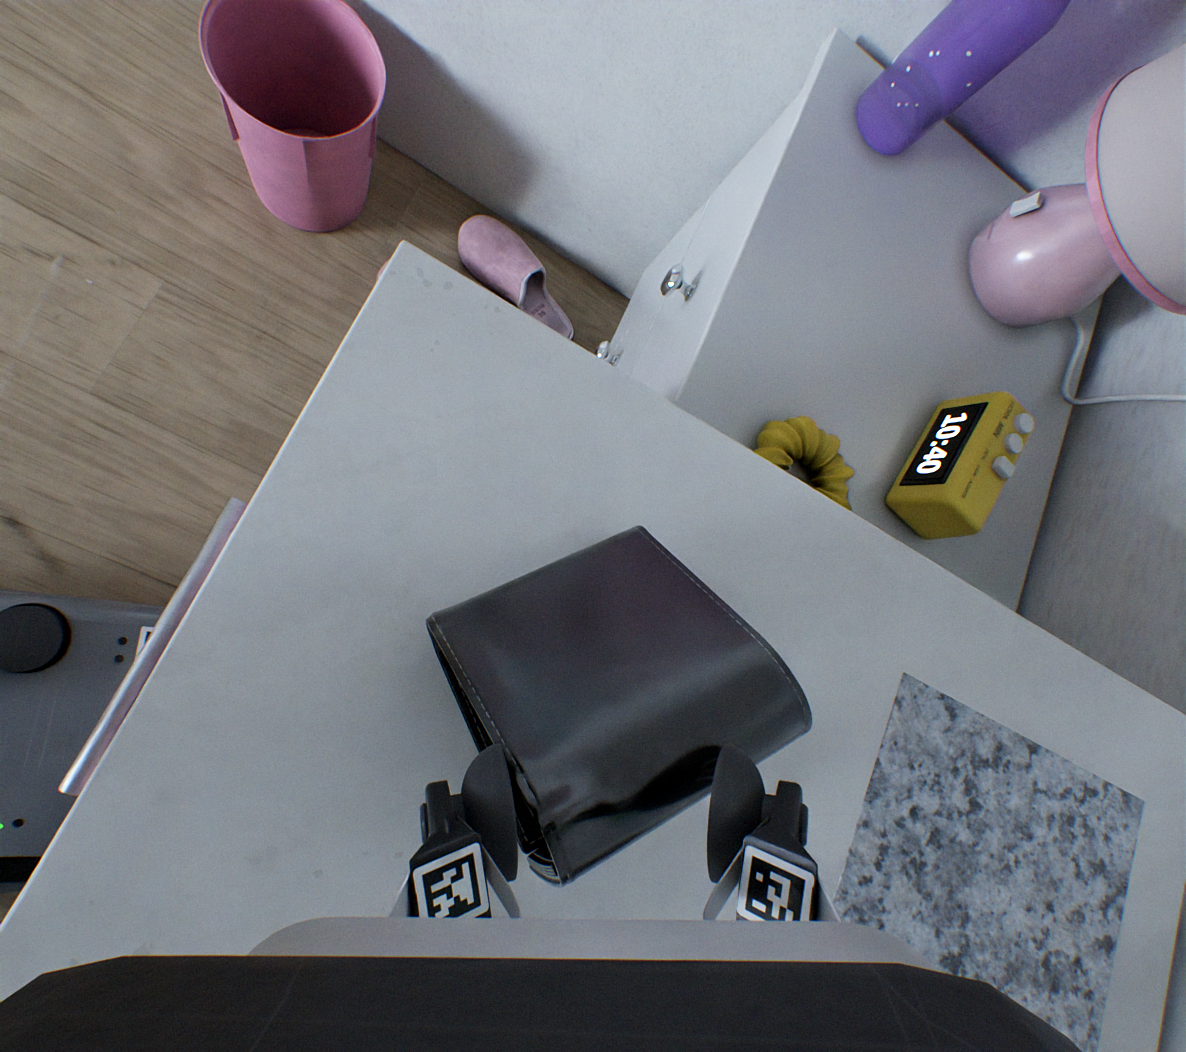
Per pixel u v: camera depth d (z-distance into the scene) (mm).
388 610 273
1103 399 604
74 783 326
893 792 351
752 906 162
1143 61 556
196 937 241
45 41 895
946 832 361
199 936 241
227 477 922
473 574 287
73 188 890
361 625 269
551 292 1111
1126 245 481
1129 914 404
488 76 837
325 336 982
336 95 925
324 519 268
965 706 373
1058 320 669
